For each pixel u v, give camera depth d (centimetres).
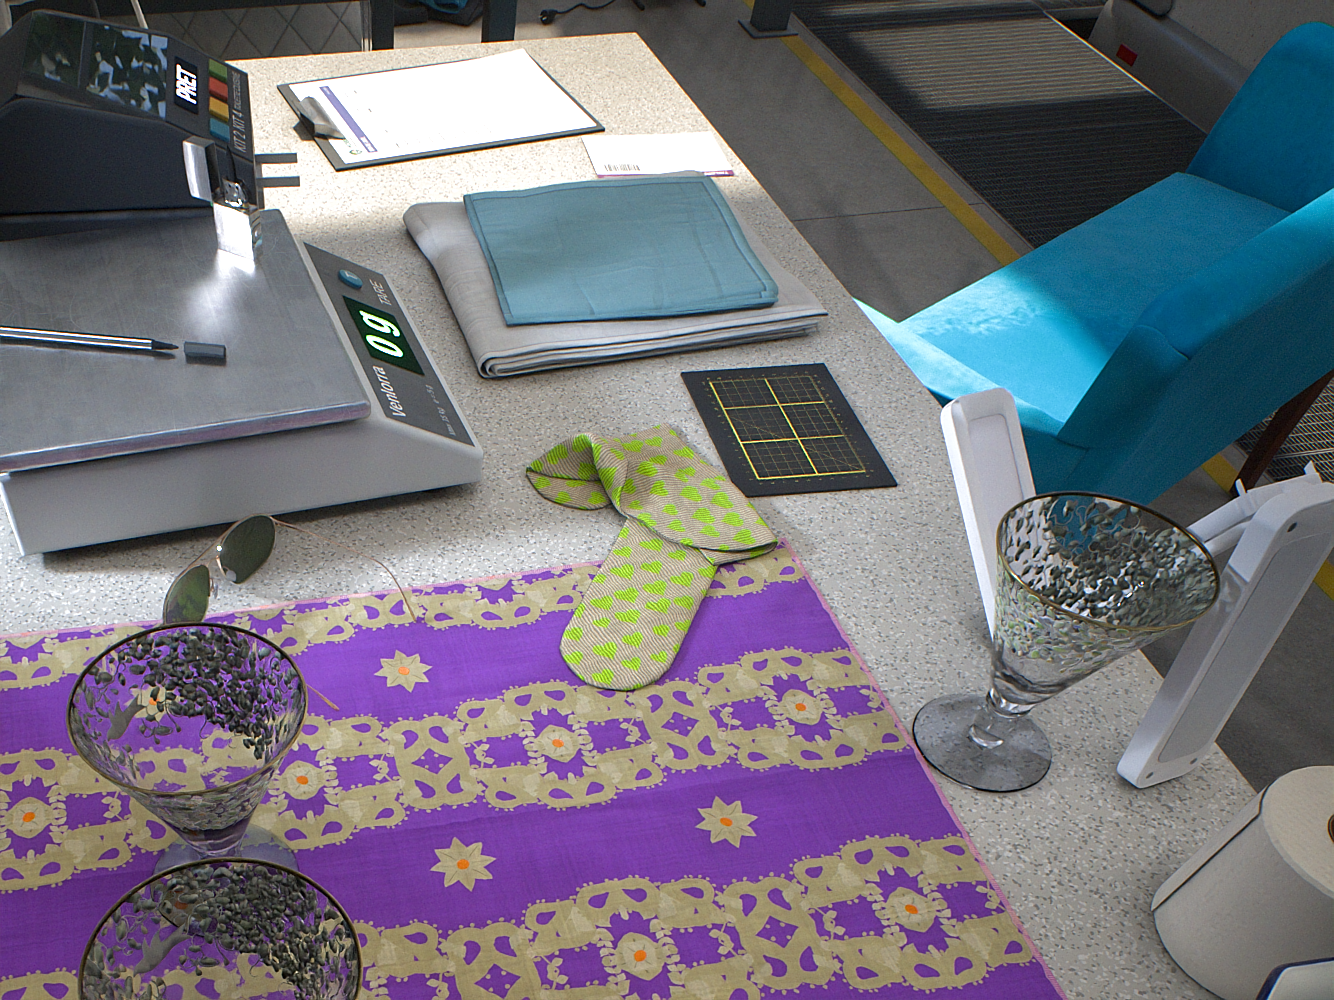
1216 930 60.4
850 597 80.3
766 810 69.2
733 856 67.3
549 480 86.8
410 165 116.3
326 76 128.2
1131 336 120.7
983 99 340.0
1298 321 142.3
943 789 70.5
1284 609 61.9
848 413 92.3
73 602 79.1
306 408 75.5
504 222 103.2
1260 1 325.6
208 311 82.0
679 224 103.0
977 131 327.4
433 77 127.3
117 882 65.6
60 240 87.5
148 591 79.8
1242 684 65.8
